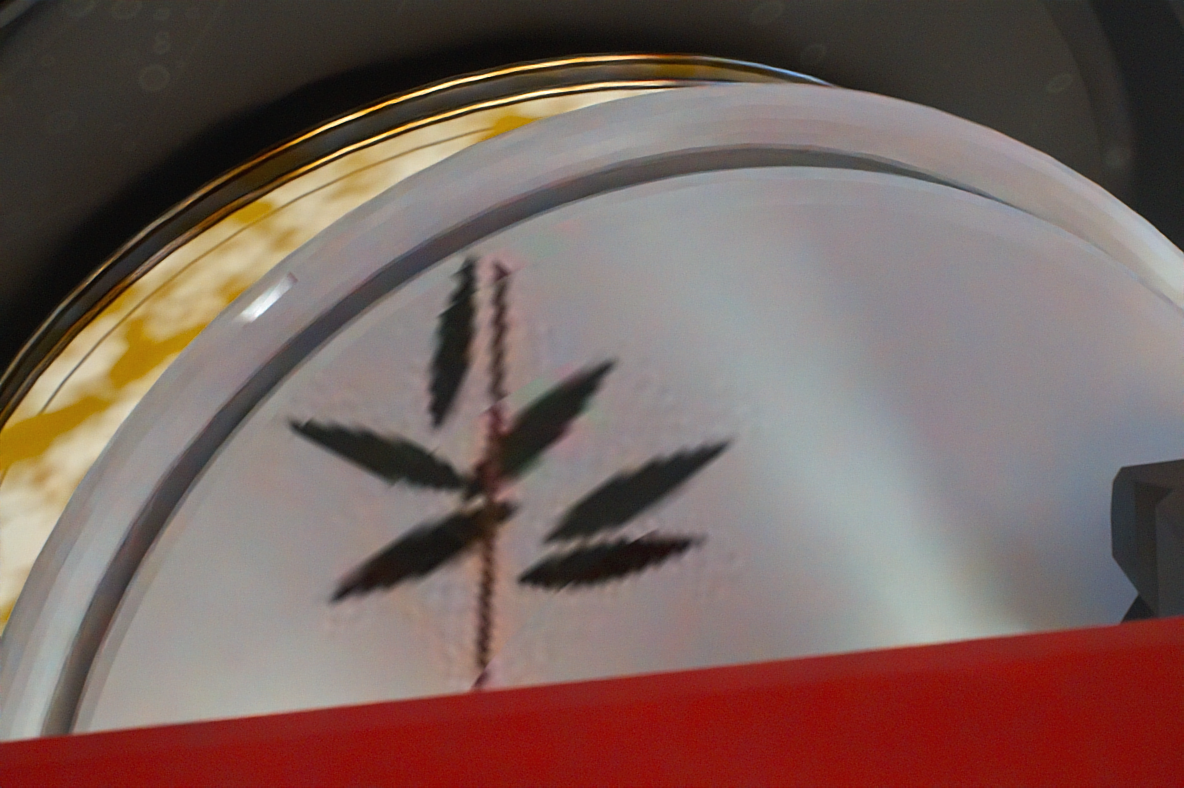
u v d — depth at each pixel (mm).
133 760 86
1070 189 148
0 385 503
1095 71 574
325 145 490
